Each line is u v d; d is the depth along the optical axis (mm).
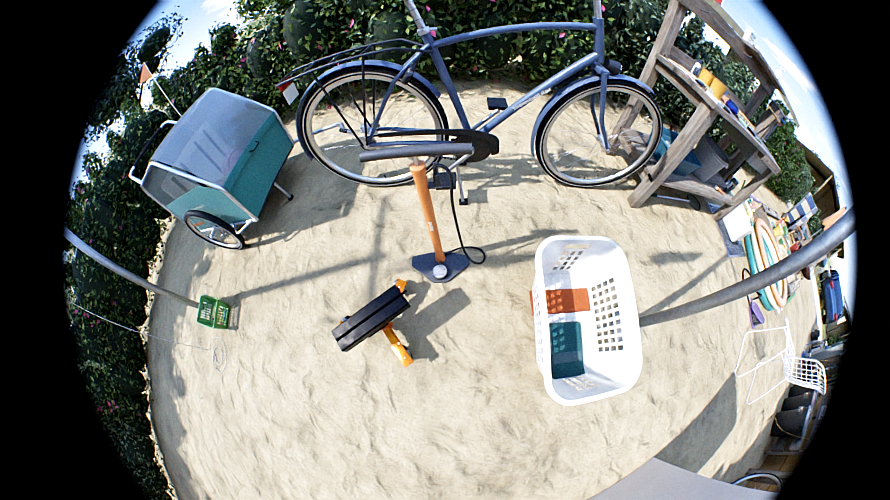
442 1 905
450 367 855
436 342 897
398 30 1017
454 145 440
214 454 494
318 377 826
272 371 817
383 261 1035
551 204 1149
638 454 611
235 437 613
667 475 389
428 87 661
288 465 612
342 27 984
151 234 900
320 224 1130
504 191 1178
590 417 736
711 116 417
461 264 1008
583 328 889
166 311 879
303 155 1390
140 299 659
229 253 1086
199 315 794
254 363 825
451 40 500
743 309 813
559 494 586
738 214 915
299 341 887
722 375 673
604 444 670
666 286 946
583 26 390
